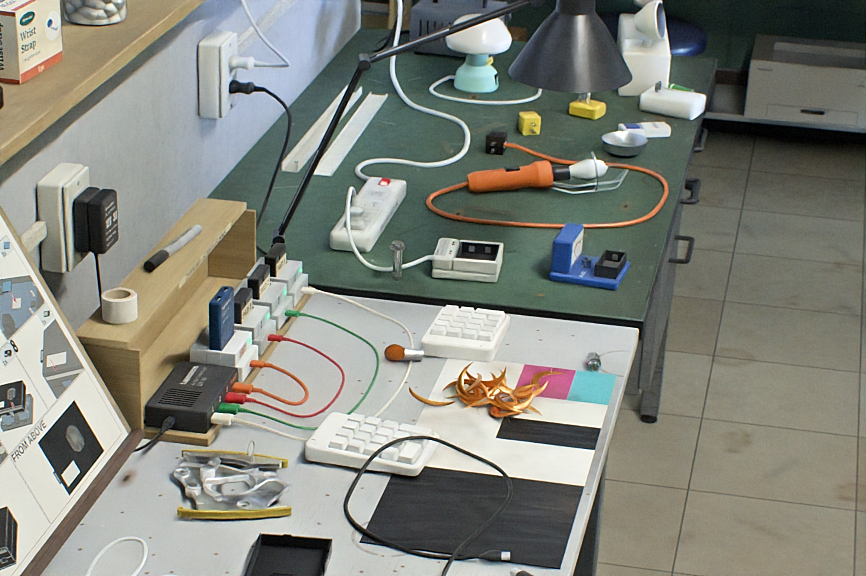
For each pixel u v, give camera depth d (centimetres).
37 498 190.3
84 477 199.2
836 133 541.1
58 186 216.0
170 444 212.7
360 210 262.7
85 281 236.7
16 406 192.1
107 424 206.6
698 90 335.0
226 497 200.8
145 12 215.2
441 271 256.2
